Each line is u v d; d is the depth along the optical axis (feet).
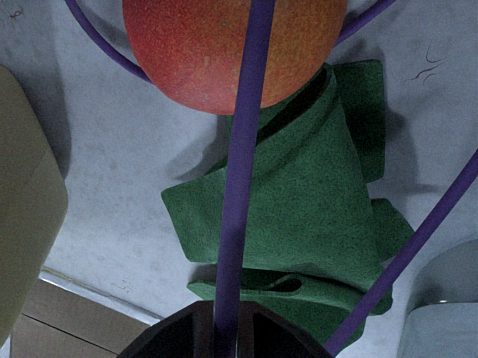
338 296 1.016
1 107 0.972
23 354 2.916
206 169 1.053
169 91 0.716
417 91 0.821
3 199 0.978
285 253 0.962
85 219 1.268
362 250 0.932
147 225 1.212
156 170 1.097
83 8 0.914
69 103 1.058
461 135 0.843
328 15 0.616
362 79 0.829
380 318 1.162
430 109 0.833
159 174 1.101
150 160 1.085
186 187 1.052
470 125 0.828
